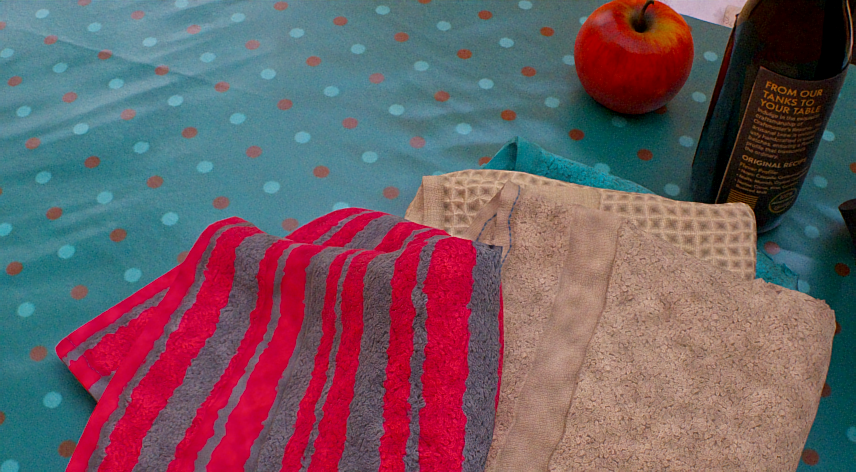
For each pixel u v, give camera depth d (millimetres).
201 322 539
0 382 535
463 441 441
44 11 712
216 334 534
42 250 588
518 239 516
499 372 462
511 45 704
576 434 449
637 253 491
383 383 452
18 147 634
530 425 457
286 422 483
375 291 469
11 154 631
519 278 506
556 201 555
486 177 583
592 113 668
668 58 628
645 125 664
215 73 678
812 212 626
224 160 633
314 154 638
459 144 648
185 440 488
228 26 706
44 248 589
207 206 611
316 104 664
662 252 492
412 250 465
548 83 683
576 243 503
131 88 668
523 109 668
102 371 523
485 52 699
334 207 614
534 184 575
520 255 512
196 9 716
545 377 467
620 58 627
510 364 478
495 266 464
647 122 665
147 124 649
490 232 529
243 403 499
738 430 447
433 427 439
